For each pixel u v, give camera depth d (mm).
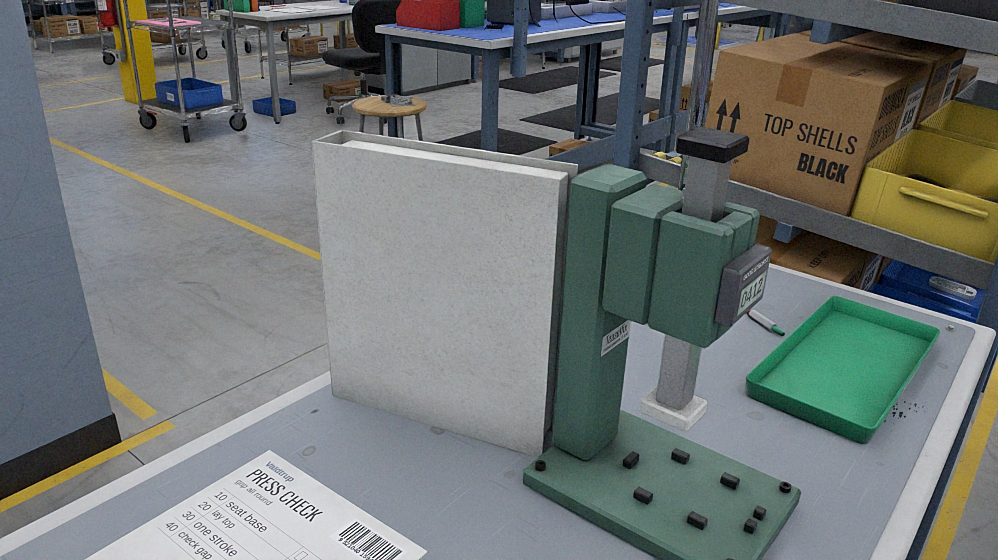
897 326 1013
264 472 728
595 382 686
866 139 1258
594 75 5024
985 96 2165
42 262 1814
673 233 576
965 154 1499
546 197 647
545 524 677
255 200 3980
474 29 3486
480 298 716
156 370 2472
